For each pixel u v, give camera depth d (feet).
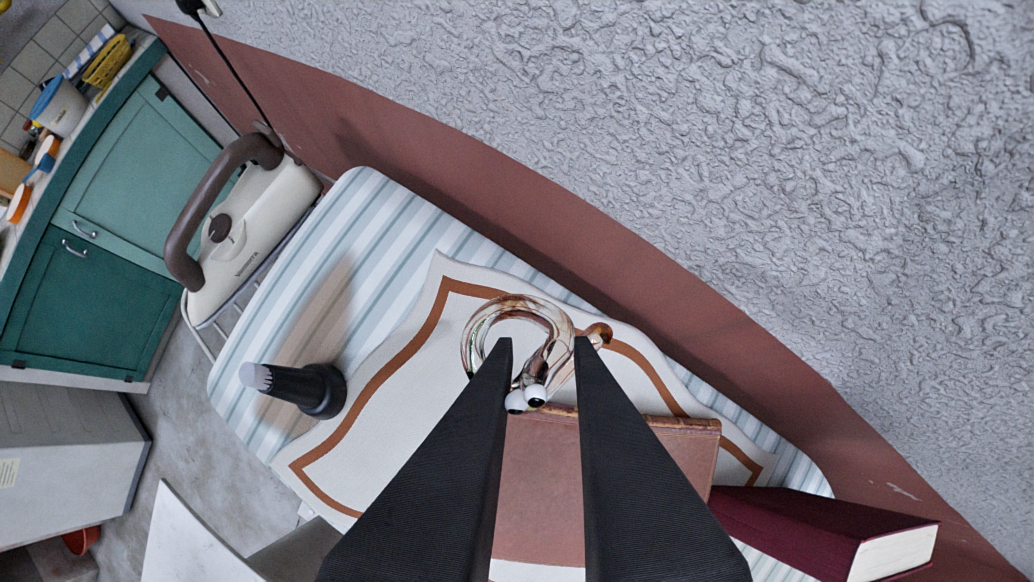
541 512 0.992
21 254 1.369
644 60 0.460
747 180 0.524
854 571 0.367
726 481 1.098
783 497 0.853
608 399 0.266
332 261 1.298
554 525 0.981
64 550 2.428
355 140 1.511
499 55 0.626
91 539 2.727
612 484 0.189
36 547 2.008
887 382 0.576
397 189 1.366
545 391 0.284
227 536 3.342
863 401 0.713
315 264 1.296
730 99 0.419
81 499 2.192
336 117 1.386
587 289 1.444
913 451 0.641
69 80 1.499
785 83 0.332
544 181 0.954
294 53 1.034
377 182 1.374
